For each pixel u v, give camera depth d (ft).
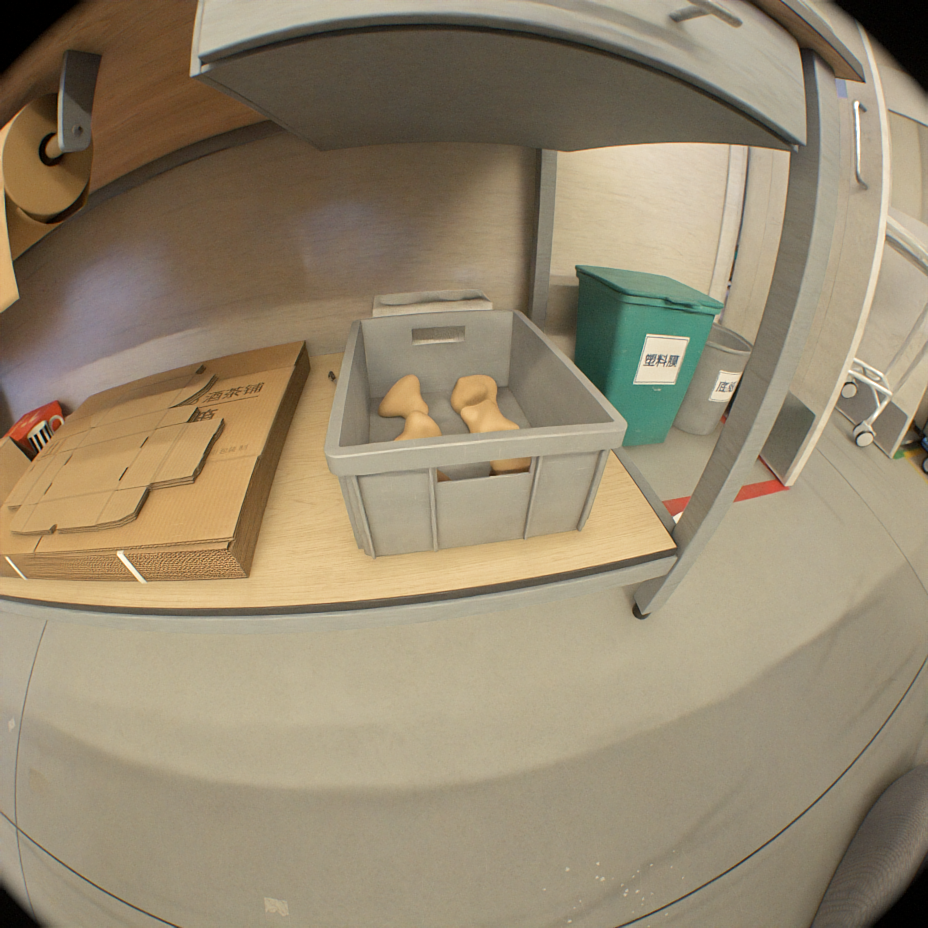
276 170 2.006
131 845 0.724
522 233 2.689
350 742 1.448
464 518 1.374
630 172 2.330
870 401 3.348
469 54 0.436
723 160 2.144
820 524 2.339
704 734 1.355
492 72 0.540
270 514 1.647
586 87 0.563
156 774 1.111
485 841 1.104
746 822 0.916
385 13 0.261
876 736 0.902
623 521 1.608
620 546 1.503
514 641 1.864
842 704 1.198
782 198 1.883
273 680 1.650
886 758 0.731
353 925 0.739
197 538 1.219
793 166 0.504
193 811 1.024
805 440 2.384
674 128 0.713
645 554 1.467
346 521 1.622
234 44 0.235
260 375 2.239
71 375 2.499
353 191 2.267
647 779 1.243
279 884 0.845
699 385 2.949
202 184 1.890
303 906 0.777
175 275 2.320
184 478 1.442
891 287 2.308
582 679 1.682
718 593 1.986
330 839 1.073
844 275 1.549
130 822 0.833
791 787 0.961
